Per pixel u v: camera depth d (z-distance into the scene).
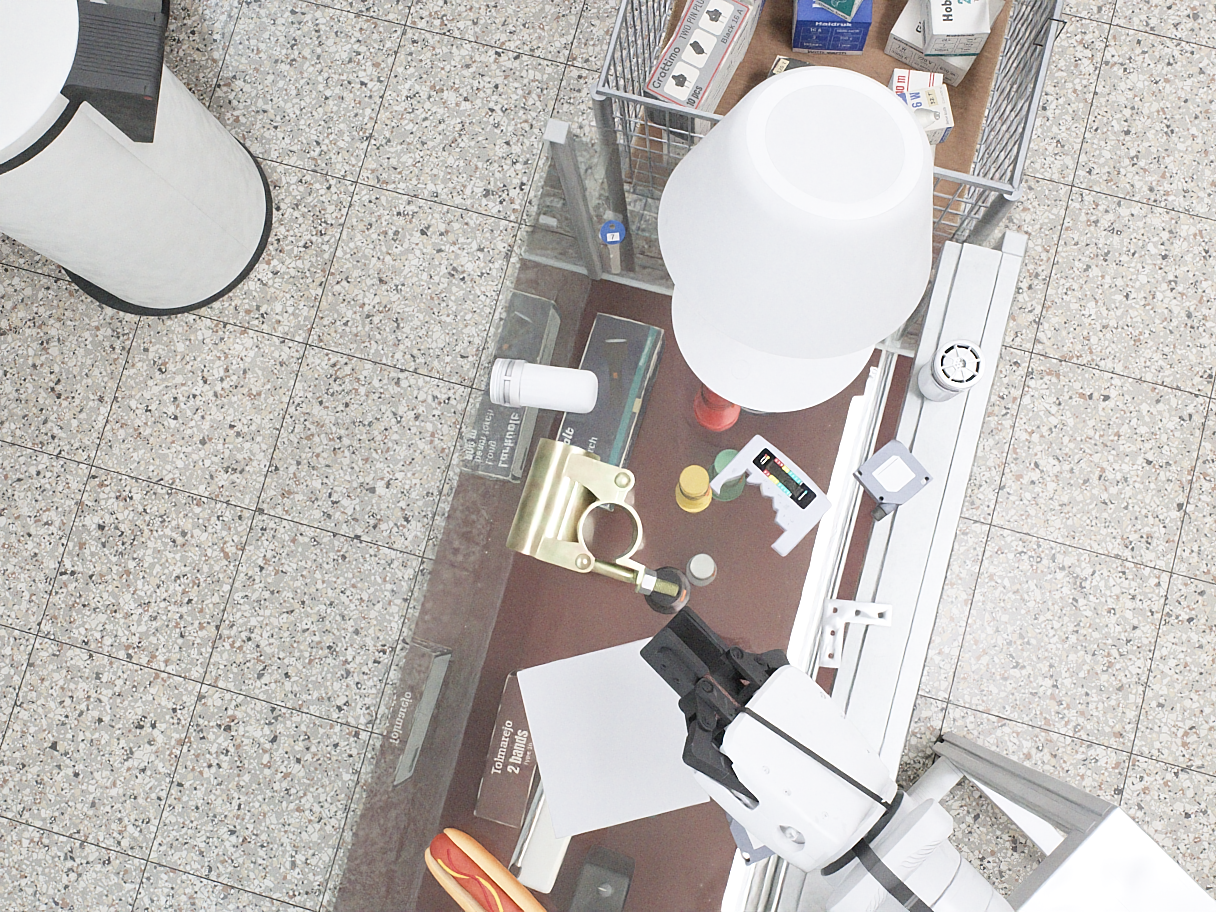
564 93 2.166
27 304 2.164
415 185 2.158
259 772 2.042
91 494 2.116
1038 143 2.113
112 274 1.920
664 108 1.315
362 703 2.048
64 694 2.074
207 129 1.901
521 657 1.588
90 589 2.095
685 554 1.595
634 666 1.077
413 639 2.057
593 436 1.530
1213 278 2.069
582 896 1.431
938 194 1.351
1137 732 1.982
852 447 1.602
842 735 0.795
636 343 1.542
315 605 2.073
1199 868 1.952
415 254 2.142
